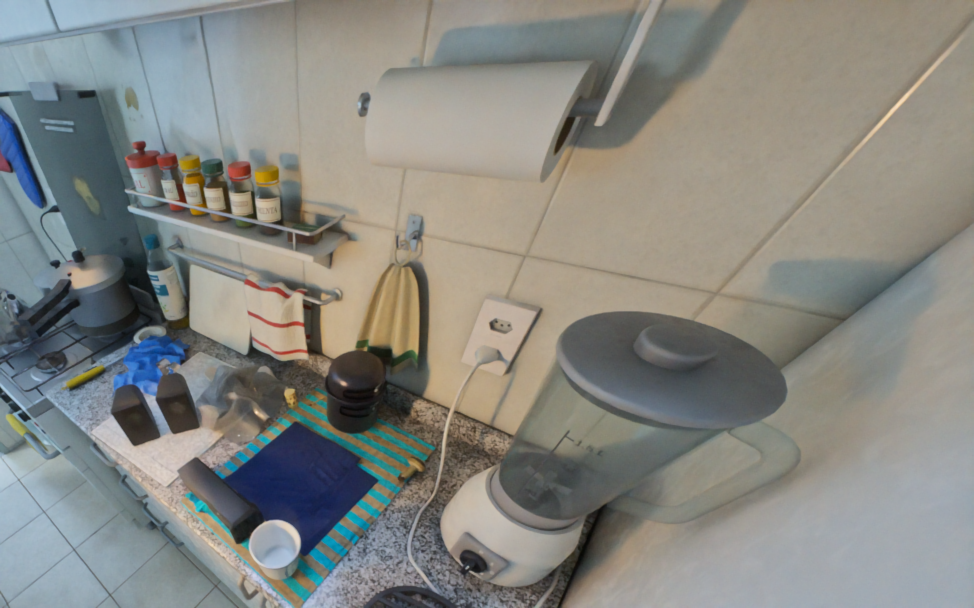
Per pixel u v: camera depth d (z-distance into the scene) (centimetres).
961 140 25.9
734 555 28.7
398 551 59.7
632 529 47.1
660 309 42.2
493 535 48.2
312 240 60.3
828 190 30.5
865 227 30.5
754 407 25.8
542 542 45.1
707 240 36.6
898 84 26.1
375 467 70.1
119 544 164.1
